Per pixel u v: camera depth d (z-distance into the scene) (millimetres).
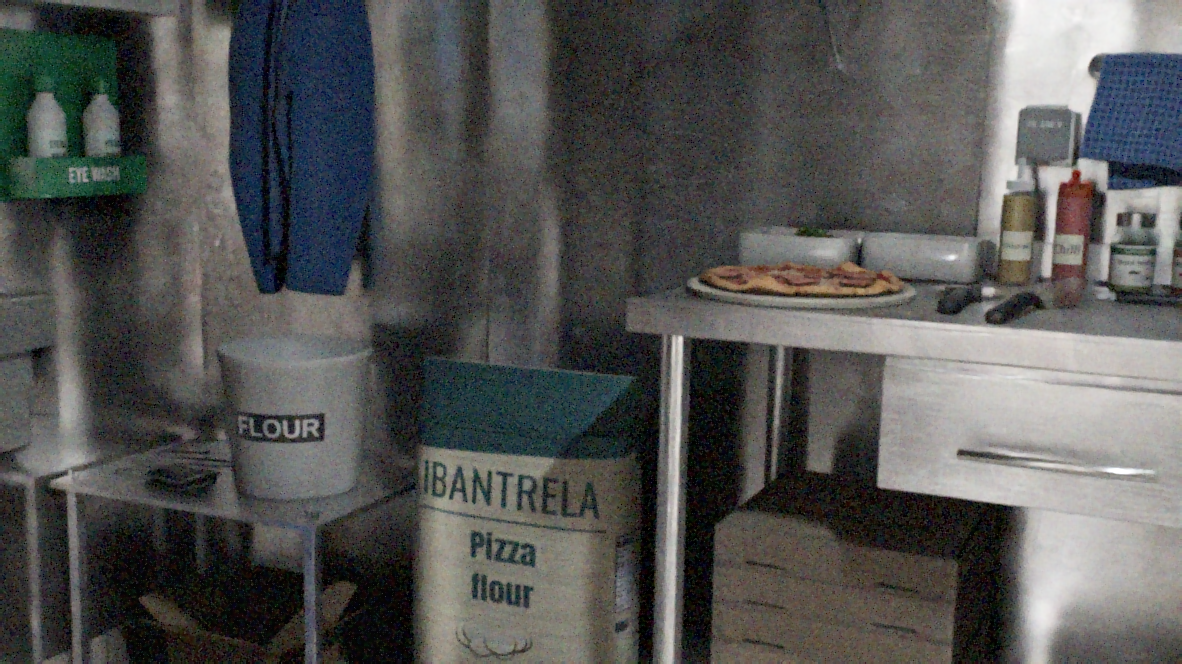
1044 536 2185
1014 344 1577
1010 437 1614
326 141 2588
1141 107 1967
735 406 2380
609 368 2475
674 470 1834
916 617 1811
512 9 2457
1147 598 2131
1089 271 2084
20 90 2387
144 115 2671
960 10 2126
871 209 2229
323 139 2581
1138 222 1952
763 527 1894
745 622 1920
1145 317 1731
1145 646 2143
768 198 2301
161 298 2756
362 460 2692
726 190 2331
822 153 2250
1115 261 1976
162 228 2742
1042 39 2081
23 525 2487
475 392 2261
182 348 2825
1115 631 2159
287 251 2634
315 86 2555
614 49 2383
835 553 1844
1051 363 1563
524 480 2183
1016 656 2232
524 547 2192
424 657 2317
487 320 2573
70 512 2524
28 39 2394
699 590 2461
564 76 2431
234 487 2486
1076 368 1552
